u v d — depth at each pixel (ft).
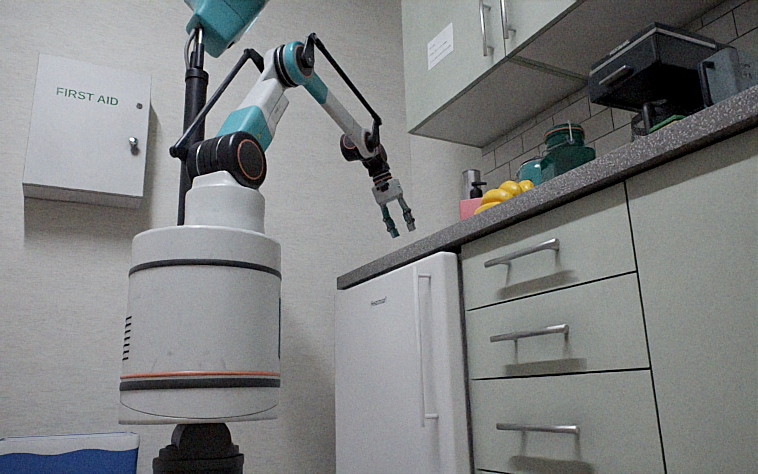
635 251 3.024
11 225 6.443
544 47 5.354
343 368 5.602
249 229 3.862
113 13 7.533
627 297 3.037
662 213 2.902
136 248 3.639
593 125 5.887
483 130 7.001
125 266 6.877
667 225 2.871
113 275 6.795
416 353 4.207
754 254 2.493
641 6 4.820
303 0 8.934
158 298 3.425
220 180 3.908
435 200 8.403
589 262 3.281
